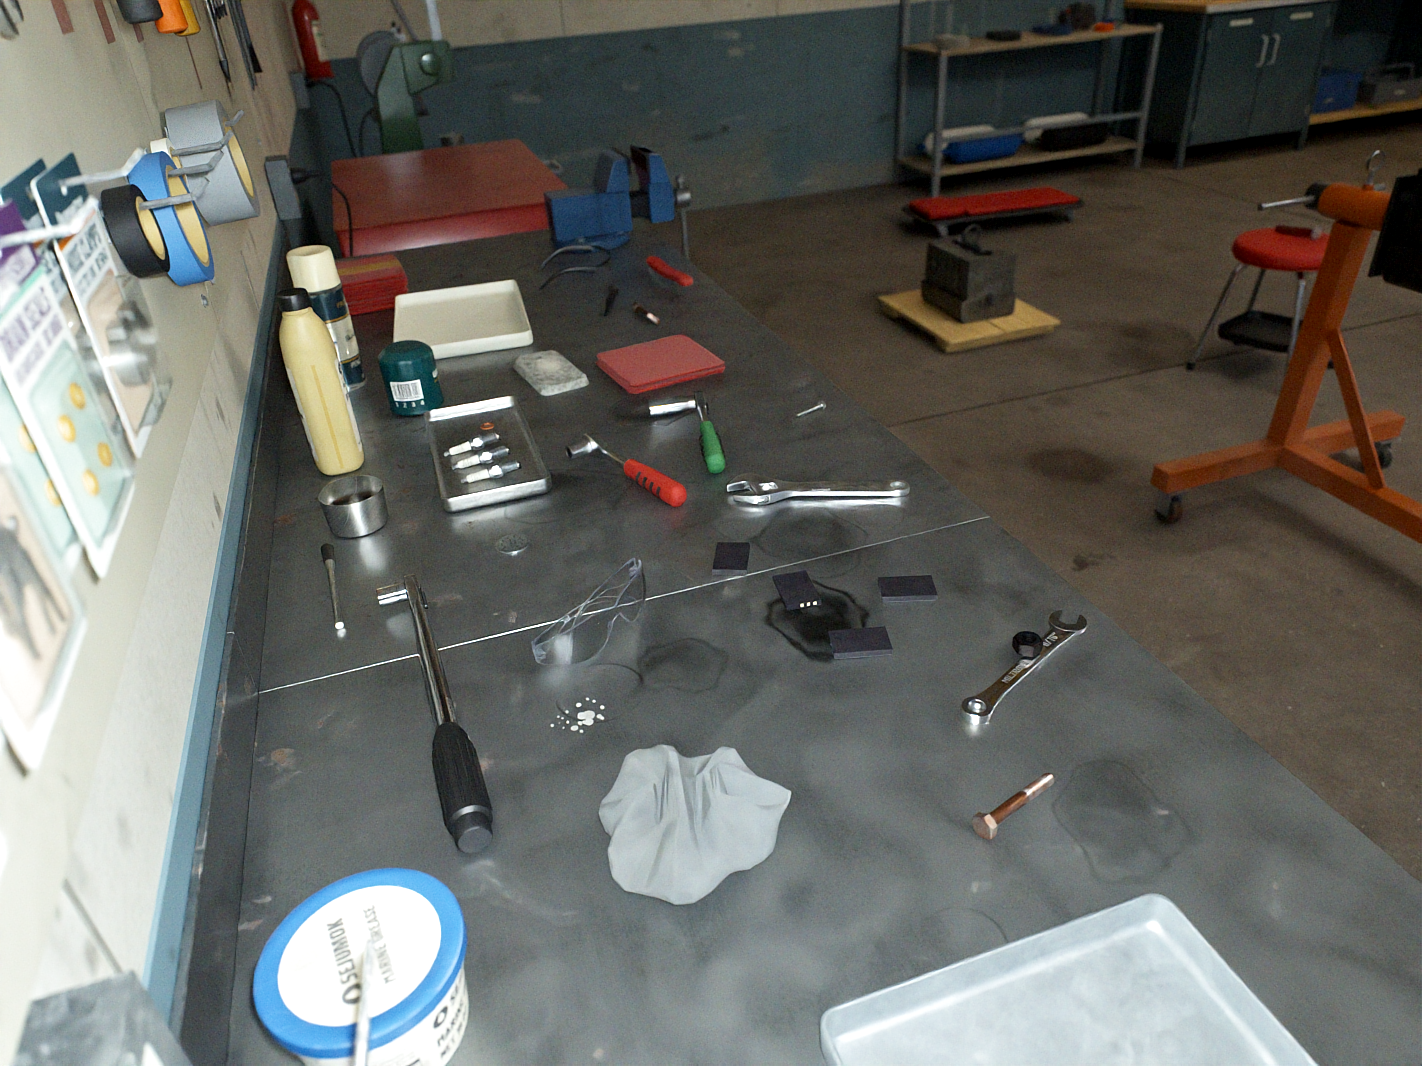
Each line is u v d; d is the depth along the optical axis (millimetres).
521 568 1046
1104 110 6499
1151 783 741
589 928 663
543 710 853
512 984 631
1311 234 3242
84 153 690
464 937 577
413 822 753
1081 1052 568
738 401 1375
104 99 778
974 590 963
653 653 910
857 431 1273
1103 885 667
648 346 1533
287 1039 526
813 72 5777
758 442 1264
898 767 771
